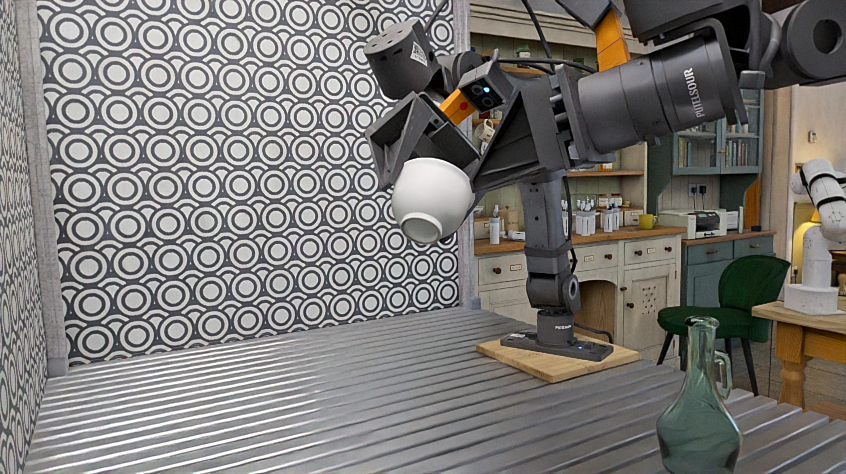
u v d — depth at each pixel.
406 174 0.517
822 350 1.804
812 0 0.383
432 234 0.519
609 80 0.411
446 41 1.365
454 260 1.427
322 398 0.848
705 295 3.641
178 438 0.723
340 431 0.733
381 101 1.293
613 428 0.722
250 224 1.169
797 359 1.857
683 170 3.615
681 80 0.383
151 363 1.037
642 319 3.329
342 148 1.256
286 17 1.172
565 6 0.426
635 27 0.398
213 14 1.101
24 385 0.711
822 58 0.388
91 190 1.022
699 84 0.378
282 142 1.188
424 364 0.992
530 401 0.815
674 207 4.072
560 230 0.944
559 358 0.959
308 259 1.237
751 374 2.826
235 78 1.131
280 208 1.197
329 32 1.220
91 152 1.017
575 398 0.827
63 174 0.998
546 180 0.904
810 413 0.743
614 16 0.416
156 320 1.094
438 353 1.053
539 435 0.707
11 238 0.711
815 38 0.398
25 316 0.773
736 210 4.218
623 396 0.828
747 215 5.147
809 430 0.707
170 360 1.053
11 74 0.826
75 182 1.008
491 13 2.909
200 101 1.102
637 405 0.794
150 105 1.059
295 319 1.233
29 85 0.944
